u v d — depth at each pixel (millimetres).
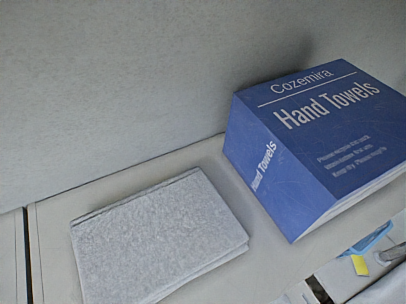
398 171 517
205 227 511
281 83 562
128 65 445
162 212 529
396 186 643
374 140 451
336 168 406
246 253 518
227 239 496
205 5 434
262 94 532
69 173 569
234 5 462
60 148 506
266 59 615
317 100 525
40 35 347
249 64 598
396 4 716
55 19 342
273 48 598
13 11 314
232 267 499
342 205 457
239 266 501
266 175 526
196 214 530
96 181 622
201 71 540
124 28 395
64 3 334
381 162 417
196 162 673
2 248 508
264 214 578
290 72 705
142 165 660
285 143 439
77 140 512
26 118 425
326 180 389
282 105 510
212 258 471
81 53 391
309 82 568
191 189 571
